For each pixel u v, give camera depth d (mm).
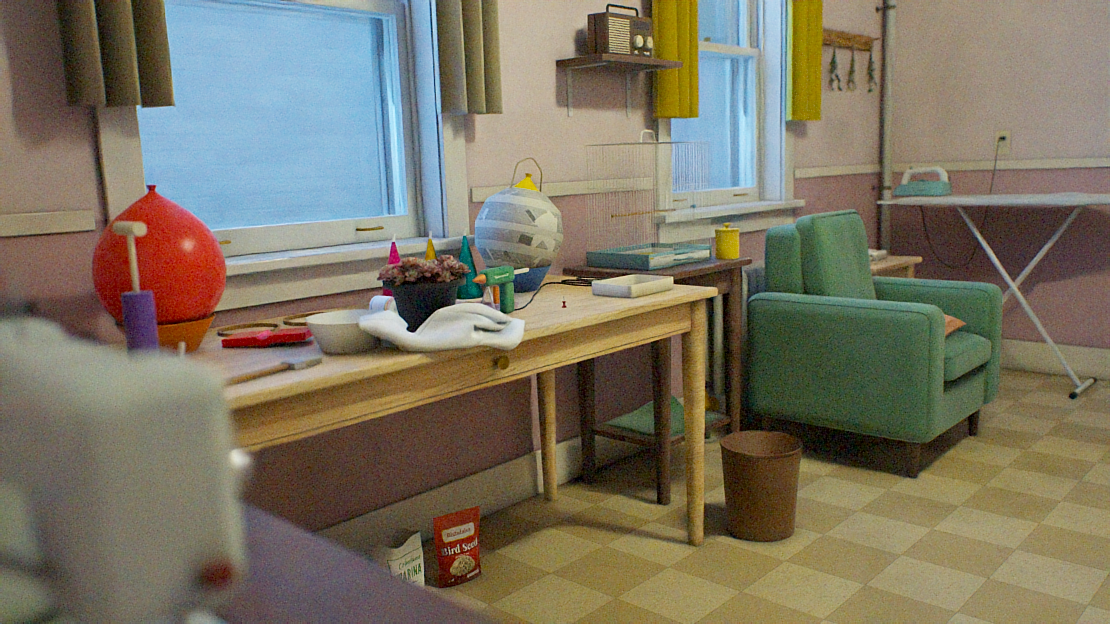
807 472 3171
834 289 3319
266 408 1549
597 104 3127
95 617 469
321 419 1633
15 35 1810
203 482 501
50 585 493
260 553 823
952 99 4554
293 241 2420
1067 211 4276
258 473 2293
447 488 2751
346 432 2479
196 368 502
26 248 1858
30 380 491
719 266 2962
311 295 2340
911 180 4754
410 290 1858
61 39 1831
